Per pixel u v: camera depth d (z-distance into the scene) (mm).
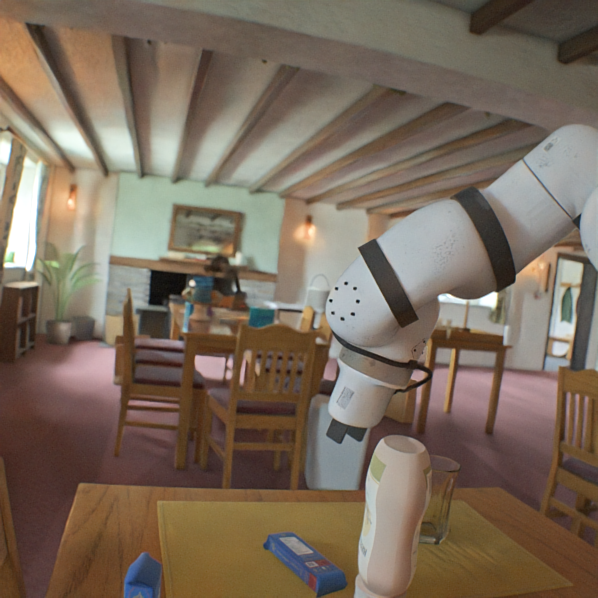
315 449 2728
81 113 4156
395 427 4249
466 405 5421
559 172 427
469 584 590
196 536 642
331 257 7817
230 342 2838
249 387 2490
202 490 789
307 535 682
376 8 1925
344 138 4198
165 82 3266
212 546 623
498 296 8622
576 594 576
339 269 7862
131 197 6805
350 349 526
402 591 488
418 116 3424
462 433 4262
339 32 1898
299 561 571
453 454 3657
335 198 7322
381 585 481
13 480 2360
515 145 3759
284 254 7636
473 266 451
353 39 1913
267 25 1839
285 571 586
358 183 5684
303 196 7468
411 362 535
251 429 3752
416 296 463
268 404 2617
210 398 2812
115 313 6898
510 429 4550
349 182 5964
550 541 720
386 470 487
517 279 8780
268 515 729
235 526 683
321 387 3174
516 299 8868
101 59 2933
